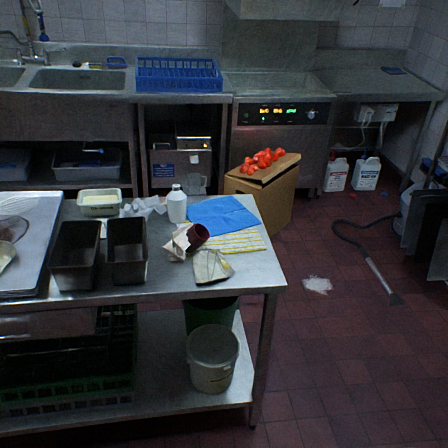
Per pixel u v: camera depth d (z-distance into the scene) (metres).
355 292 2.860
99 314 2.221
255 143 3.345
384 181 4.133
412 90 3.422
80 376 1.856
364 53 3.808
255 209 1.928
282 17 2.911
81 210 1.788
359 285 2.918
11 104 2.997
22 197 1.770
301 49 3.628
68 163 3.665
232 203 1.951
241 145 3.336
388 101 3.343
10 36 3.373
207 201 1.952
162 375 2.010
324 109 3.272
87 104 3.063
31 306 1.418
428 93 3.358
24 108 3.022
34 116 3.060
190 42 3.567
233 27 3.458
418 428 2.121
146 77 3.058
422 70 3.670
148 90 3.108
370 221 3.561
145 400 1.906
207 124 3.966
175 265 1.588
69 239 1.614
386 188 4.024
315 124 3.328
